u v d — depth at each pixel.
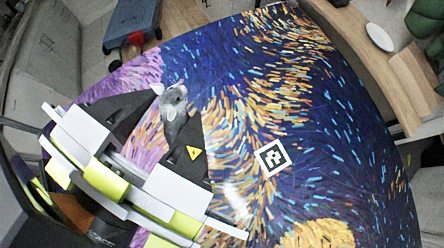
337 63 0.413
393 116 0.602
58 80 0.901
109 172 0.083
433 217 0.542
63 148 0.090
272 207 0.334
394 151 0.353
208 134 0.370
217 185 0.346
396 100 0.394
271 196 0.339
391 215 0.313
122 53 1.378
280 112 0.380
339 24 0.458
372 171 0.344
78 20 1.368
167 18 1.466
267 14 0.453
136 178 0.105
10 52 0.391
